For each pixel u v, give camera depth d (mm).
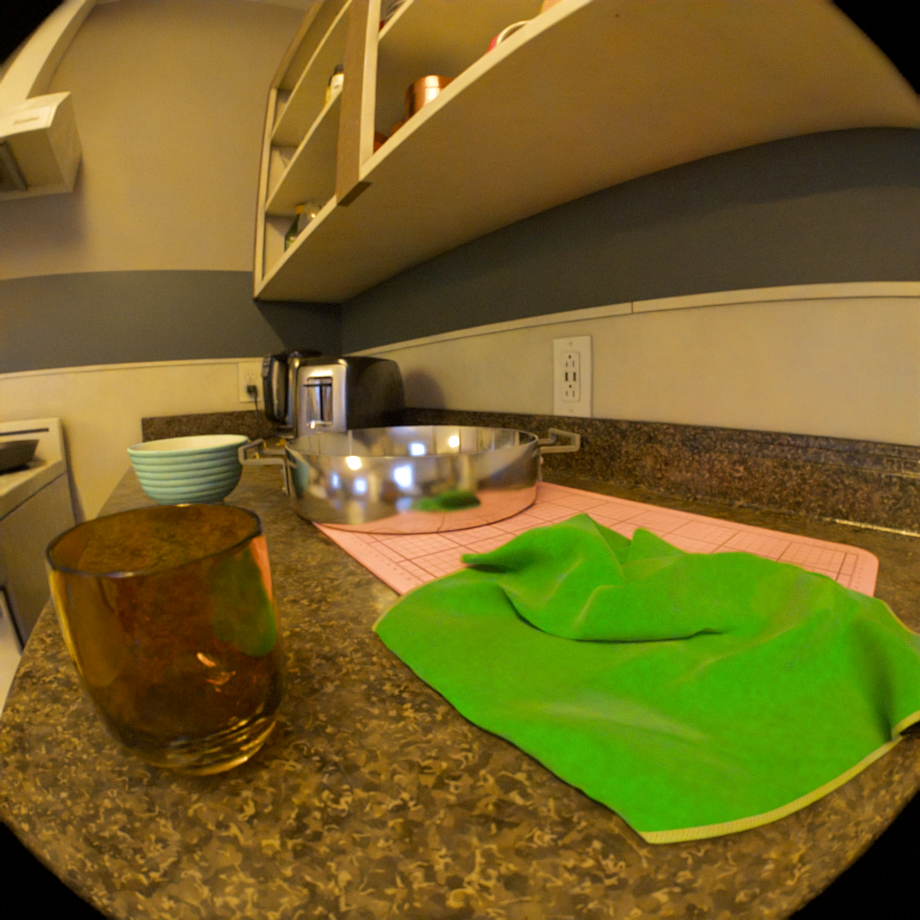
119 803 87
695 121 331
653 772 101
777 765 96
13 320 783
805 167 306
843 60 152
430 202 596
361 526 372
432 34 479
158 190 970
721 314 422
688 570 215
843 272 303
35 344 834
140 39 788
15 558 495
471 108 355
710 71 247
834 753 90
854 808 62
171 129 948
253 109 1077
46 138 567
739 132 330
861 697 111
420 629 208
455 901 74
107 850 64
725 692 138
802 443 355
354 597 262
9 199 695
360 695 168
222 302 1133
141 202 948
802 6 116
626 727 125
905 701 80
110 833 72
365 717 154
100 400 963
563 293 620
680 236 452
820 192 301
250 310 1184
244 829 92
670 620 187
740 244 392
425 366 944
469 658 184
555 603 218
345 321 1323
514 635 207
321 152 827
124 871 59
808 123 270
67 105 562
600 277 561
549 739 123
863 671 117
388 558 320
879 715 97
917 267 232
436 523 371
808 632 138
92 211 869
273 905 67
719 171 391
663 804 91
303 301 1268
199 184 1035
